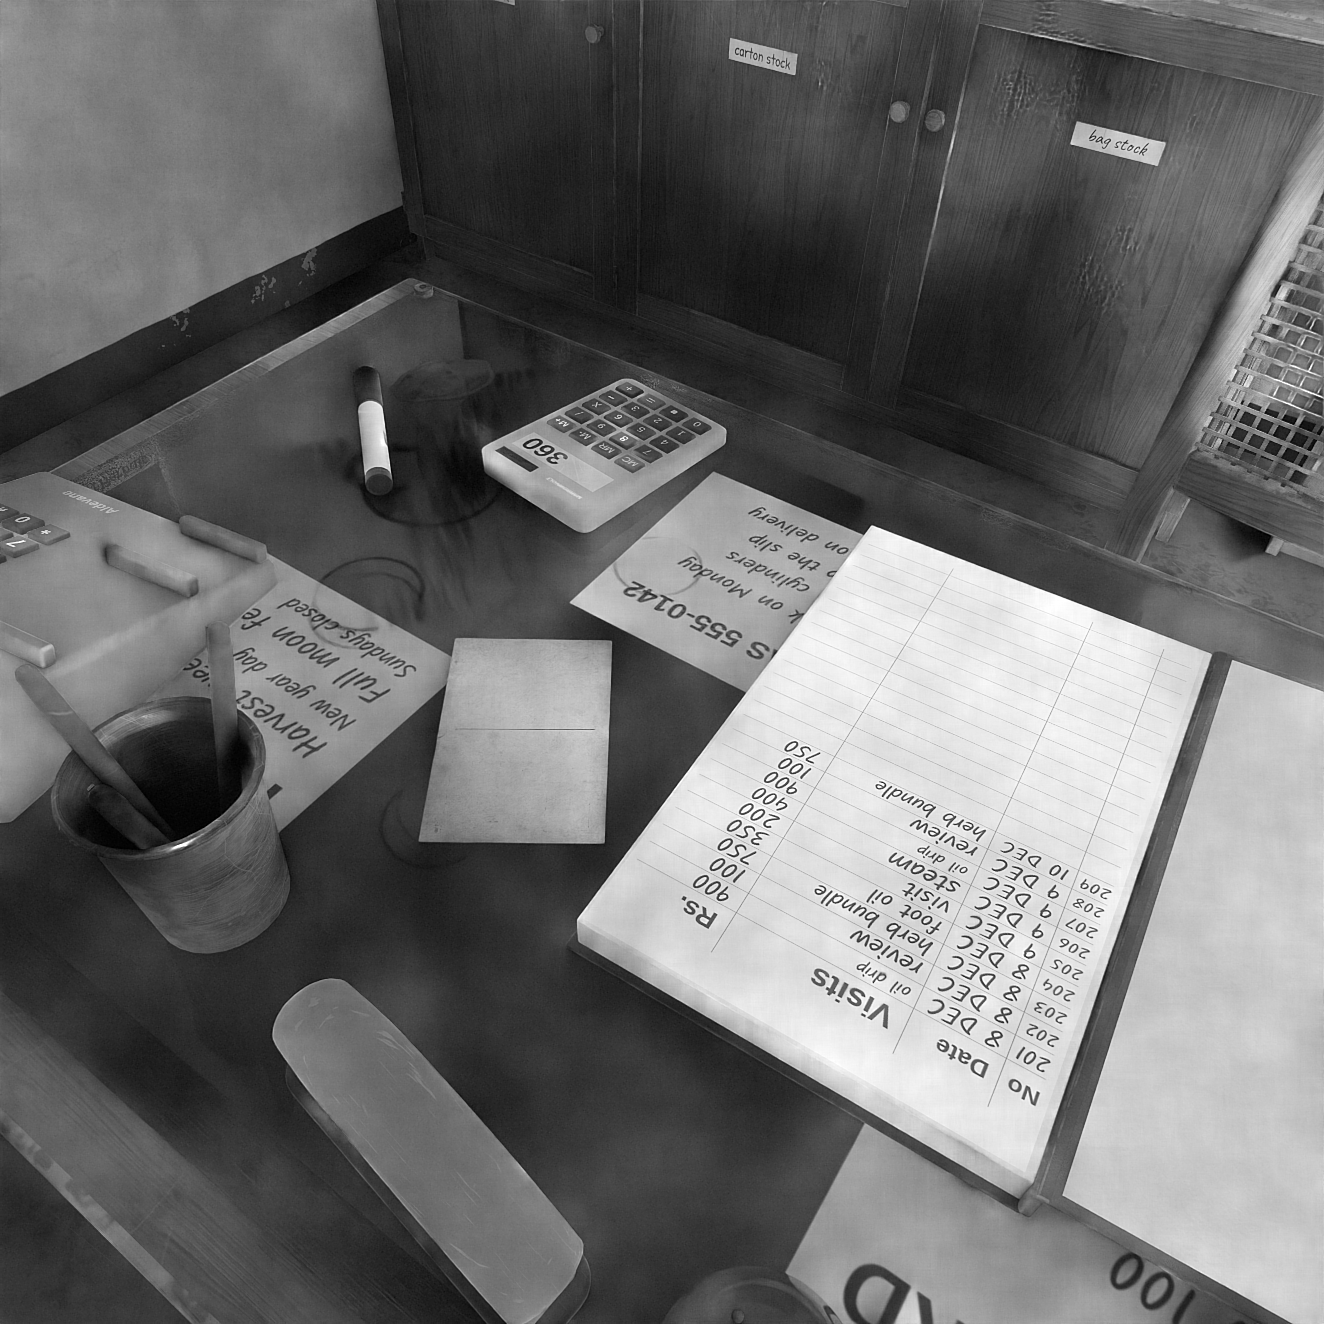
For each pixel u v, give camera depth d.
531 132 2.126
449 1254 0.349
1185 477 1.045
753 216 1.952
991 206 1.696
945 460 2.041
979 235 1.735
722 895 0.469
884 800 0.507
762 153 1.867
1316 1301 0.361
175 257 2.094
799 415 2.134
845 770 0.519
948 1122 0.403
